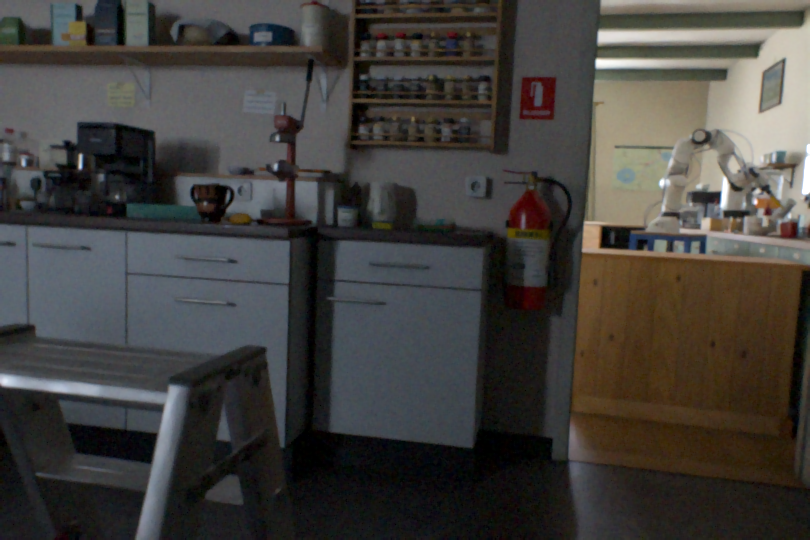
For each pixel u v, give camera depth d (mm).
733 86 6608
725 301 3071
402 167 2654
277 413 2222
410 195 2658
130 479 1050
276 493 1053
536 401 2634
